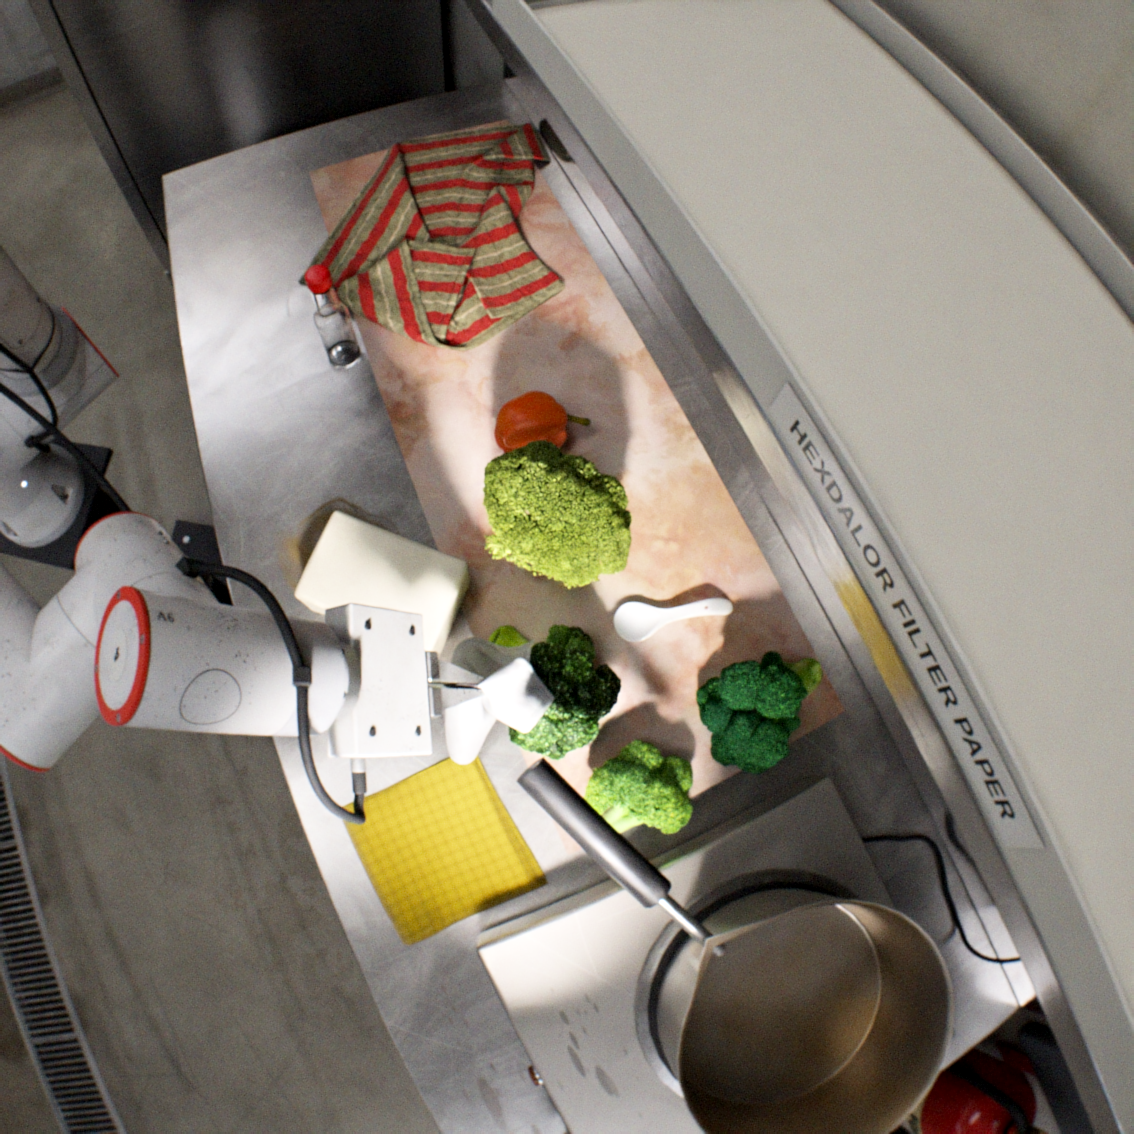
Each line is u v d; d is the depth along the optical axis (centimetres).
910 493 26.2
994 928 57.5
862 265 31.9
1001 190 36.2
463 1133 47.8
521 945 52.8
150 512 167.6
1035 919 19.2
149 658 31.4
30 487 73.3
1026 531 25.7
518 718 56.3
